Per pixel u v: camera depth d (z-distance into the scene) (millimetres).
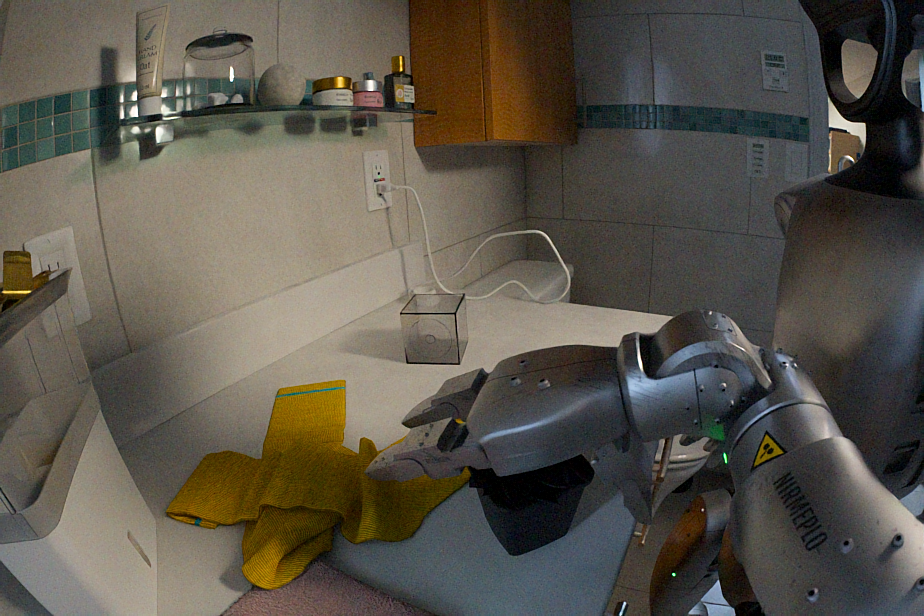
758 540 109
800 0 204
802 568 86
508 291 1027
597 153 1240
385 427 433
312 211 643
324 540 267
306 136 602
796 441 131
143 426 384
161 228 413
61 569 106
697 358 174
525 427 195
